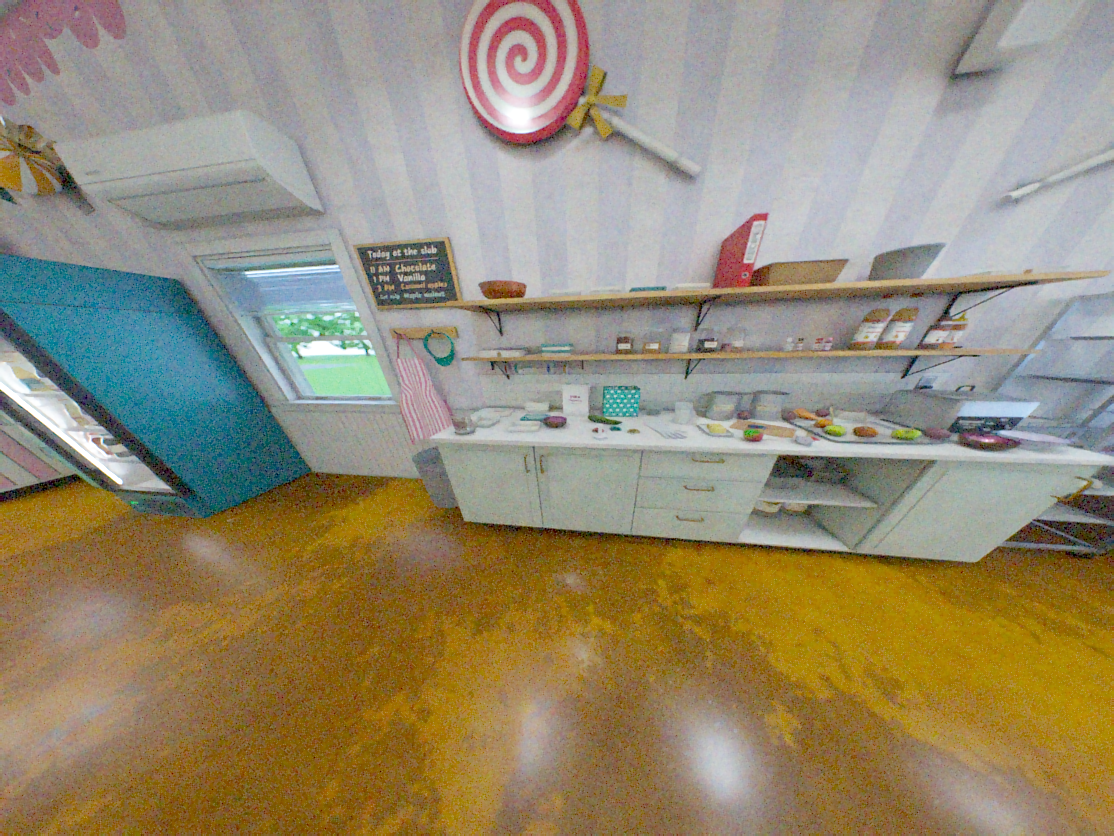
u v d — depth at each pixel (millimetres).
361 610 1117
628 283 1283
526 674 889
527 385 1635
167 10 1017
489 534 1548
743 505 1183
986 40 767
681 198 1098
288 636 1023
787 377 1404
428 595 1178
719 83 929
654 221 1148
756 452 1017
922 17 810
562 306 1305
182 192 1178
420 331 1527
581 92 947
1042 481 940
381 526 1638
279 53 1036
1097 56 805
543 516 1412
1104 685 829
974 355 1070
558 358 1265
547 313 1406
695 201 1097
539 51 901
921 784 654
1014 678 851
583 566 1313
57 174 1326
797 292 1052
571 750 721
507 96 965
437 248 1299
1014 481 954
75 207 1450
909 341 1252
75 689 876
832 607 1087
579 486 1258
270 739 754
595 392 1598
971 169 953
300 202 1209
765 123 962
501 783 669
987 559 1301
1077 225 989
